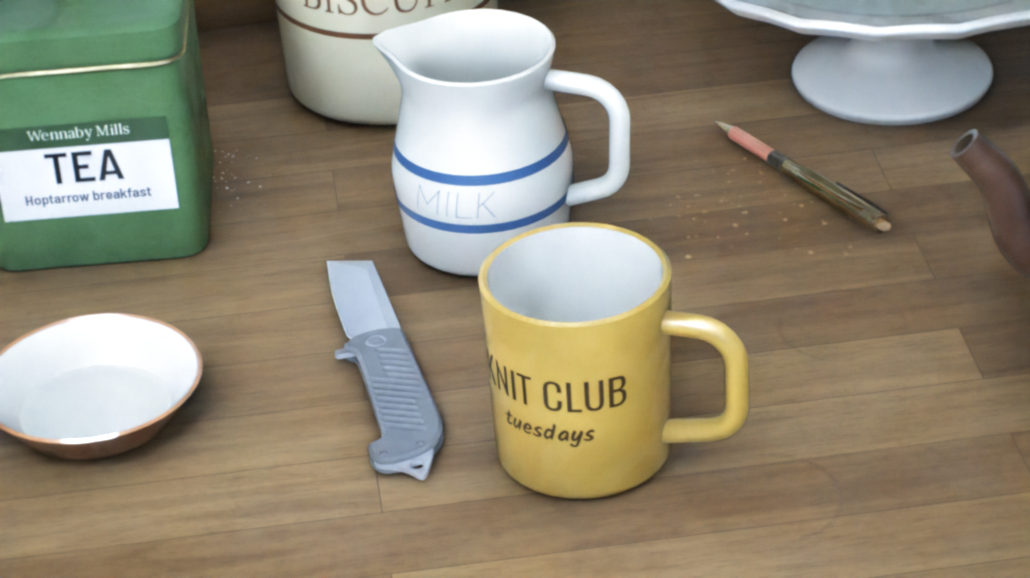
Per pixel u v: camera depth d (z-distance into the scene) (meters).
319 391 1.208
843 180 1.338
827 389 1.188
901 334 1.221
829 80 1.404
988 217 1.174
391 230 1.322
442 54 1.285
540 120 1.250
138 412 1.193
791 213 1.315
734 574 1.083
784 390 1.189
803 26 1.286
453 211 1.252
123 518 1.137
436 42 1.282
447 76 1.295
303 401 1.202
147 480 1.159
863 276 1.263
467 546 1.108
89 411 1.196
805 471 1.138
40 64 1.246
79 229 1.296
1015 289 1.247
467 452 1.163
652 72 1.444
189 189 1.292
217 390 1.213
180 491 1.151
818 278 1.264
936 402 1.175
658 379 1.114
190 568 1.106
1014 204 1.162
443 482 1.146
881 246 1.285
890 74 1.394
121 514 1.139
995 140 1.363
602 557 1.097
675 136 1.384
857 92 1.392
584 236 1.144
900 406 1.174
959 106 1.385
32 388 1.212
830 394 1.185
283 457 1.167
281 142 1.402
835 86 1.399
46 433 1.184
